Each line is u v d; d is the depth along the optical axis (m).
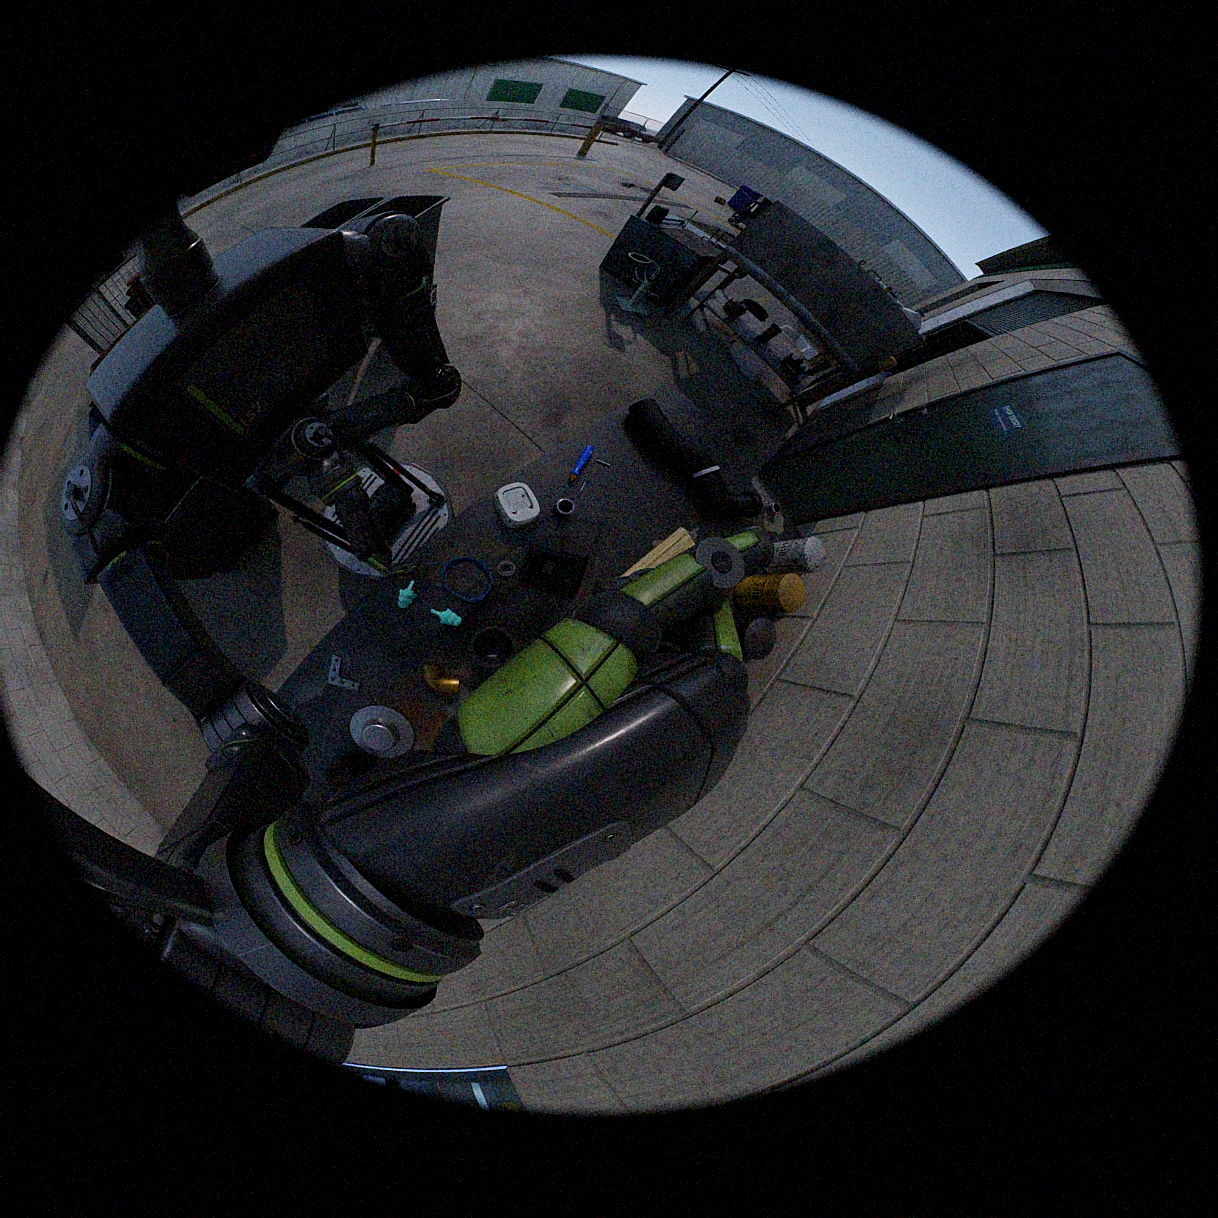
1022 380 0.360
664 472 0.693
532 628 0.588
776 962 0.140
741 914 0.243
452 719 0.065
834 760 0.384
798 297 1.120
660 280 1.567
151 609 0.117
